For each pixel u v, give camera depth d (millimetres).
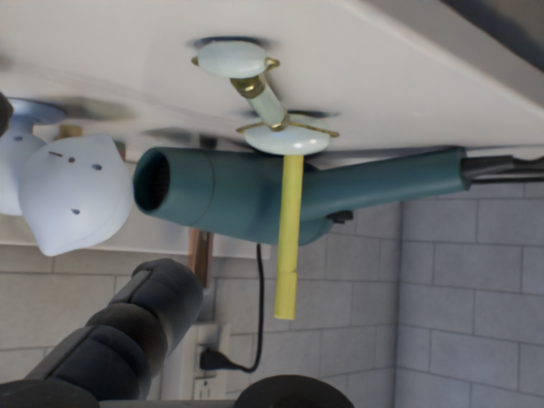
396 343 1095
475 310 997
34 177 372
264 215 508
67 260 639
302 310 910
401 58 272
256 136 386
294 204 466
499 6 372
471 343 996
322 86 325
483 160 451
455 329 1018
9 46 293
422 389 1048
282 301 459
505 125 385
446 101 339
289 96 351
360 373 1014
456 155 454
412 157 477
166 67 310
